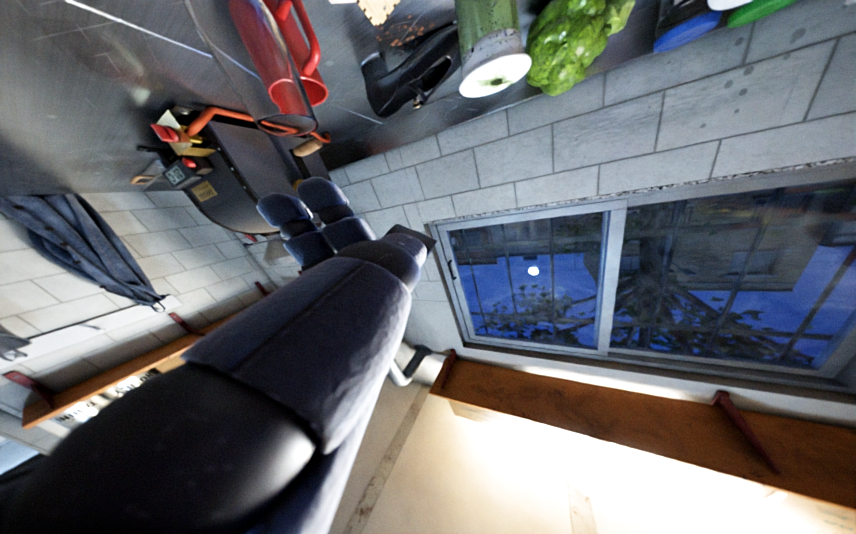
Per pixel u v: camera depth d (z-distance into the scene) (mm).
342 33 313
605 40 320
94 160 535
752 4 311
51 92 314
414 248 63
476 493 926
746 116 413
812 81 369
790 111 392
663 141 472
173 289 1163
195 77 339
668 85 429
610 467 923
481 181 660
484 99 540
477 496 916
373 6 240
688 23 327
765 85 388
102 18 233
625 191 543
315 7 268
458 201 721
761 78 386
